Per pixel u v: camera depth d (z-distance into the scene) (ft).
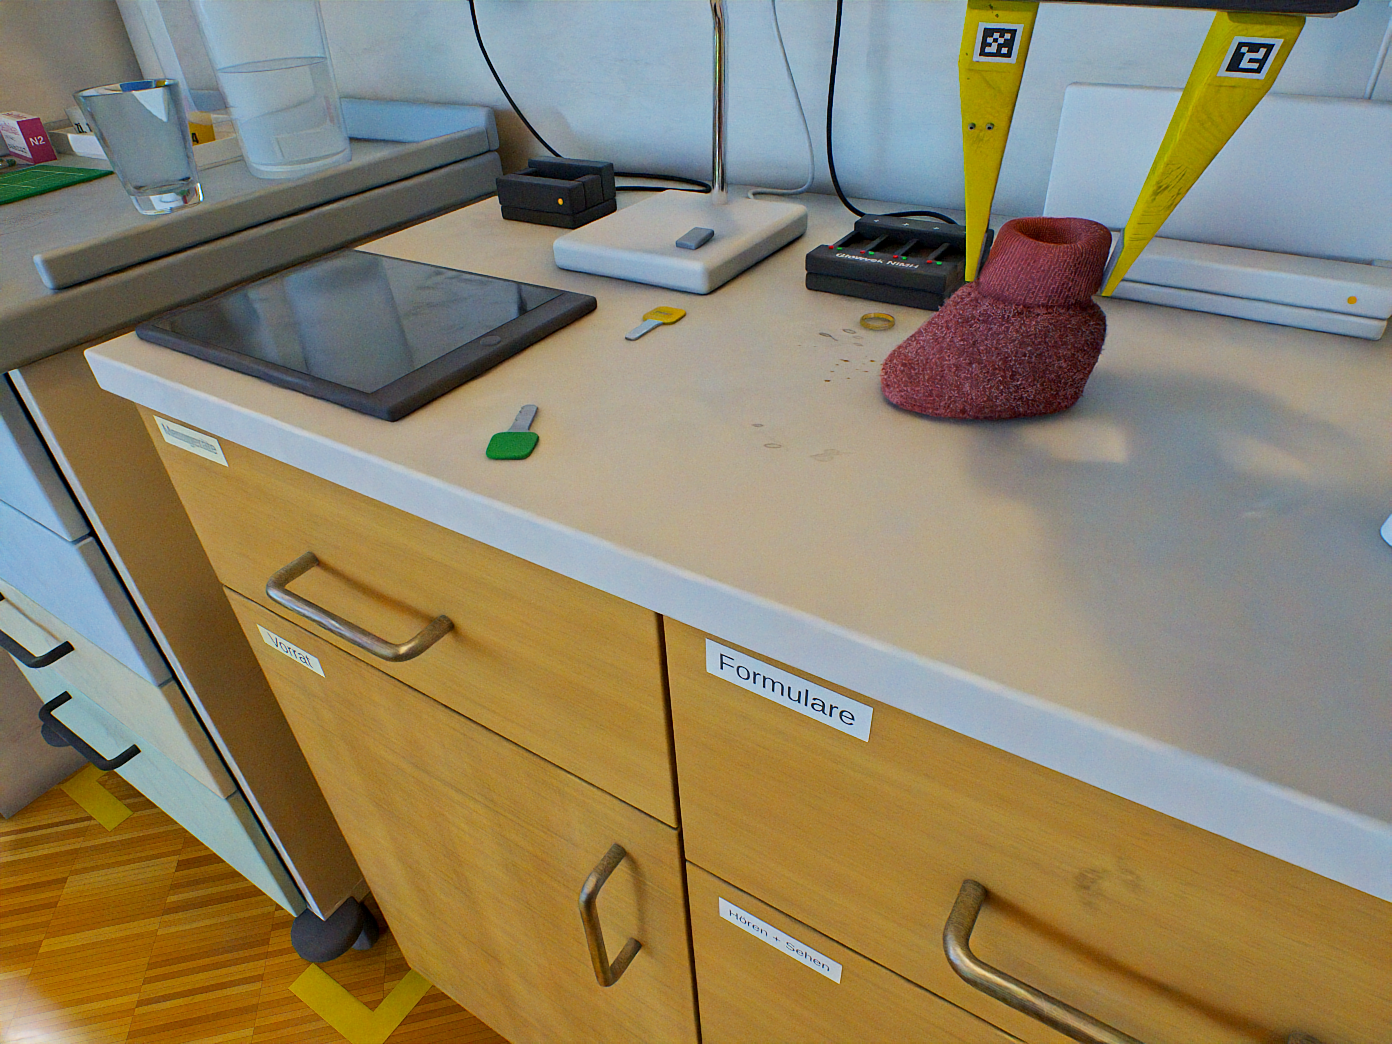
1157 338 1.531
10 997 3.545
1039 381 1.260
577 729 1.502
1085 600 0.967
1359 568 0.989
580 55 2.607
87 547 2.135
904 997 1.379
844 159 2.335
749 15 2.267
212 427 1.562
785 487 1.184
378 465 1.304
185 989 3.557
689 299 1.783
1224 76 0.882
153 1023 3.444
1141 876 0.957
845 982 1.459
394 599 1.631
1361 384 1.358
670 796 1.448
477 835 2.067
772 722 1.183
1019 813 1.011
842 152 2.327
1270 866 0.854
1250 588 0.970
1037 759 0.886
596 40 2.551
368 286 1.855
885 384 1.350
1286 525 1.063
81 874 4.027
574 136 2.776
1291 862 0.781
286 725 2.752
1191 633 0.915
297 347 1.595
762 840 1.361
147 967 3.641
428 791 2.093
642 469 1.240
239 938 3.738
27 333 1.804
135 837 4.189
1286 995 0.932
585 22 2.539
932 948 1.261
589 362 1.549
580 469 1.248
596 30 2.533
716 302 1.762
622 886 1.755
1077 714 0.833
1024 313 1.211
